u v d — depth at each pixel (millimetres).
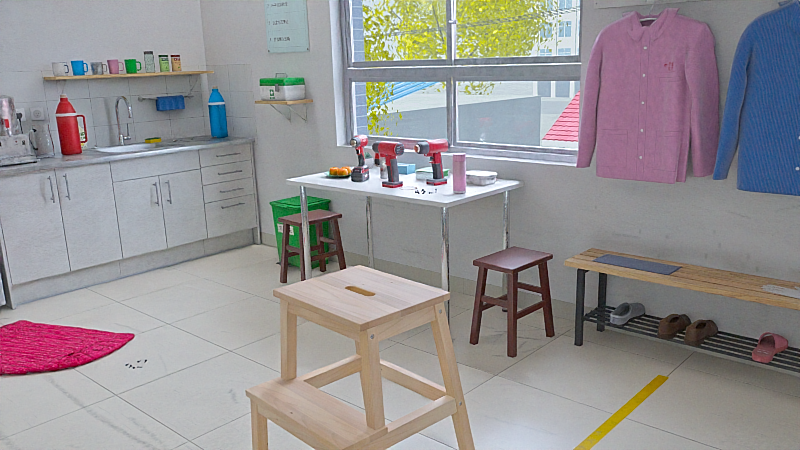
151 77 5206
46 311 4136
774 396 2855
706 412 2746
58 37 4676
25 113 4590
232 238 5372
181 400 2983
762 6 2815
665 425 2661
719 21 2935
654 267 3186
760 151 2791
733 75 2786
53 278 4398
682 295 3292
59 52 4694
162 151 4716
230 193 5222
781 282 2934
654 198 3285
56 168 4251
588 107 3228
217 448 2601
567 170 3564
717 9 2930
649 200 3304
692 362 3189
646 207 3321
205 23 5422
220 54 5374
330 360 3334
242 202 5315
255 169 5379
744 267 3075
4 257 4104
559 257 3704
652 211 3305
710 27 2963
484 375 3126
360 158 3897
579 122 3463
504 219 3759
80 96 4839
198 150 4972
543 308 3491
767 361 2824
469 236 4088
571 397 2901
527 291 3890
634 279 3440
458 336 3571
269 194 5324
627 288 3475
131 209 4652
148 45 5154
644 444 2537
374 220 4602
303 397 2254
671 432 2611
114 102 5024
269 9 4864
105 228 4537
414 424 2151
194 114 5520
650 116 3077
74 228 4387
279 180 5203
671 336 3081
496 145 3975
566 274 3696
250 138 5252
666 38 2959
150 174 4718
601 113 3216
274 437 2665
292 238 4717
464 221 4090
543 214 3715
